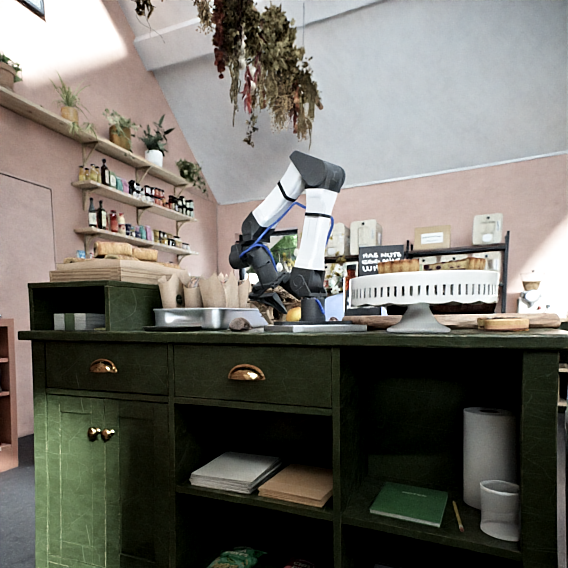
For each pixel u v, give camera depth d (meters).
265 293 1.406
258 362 1.204
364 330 1.199
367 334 1.060
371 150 5.456
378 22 4.429
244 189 6.375
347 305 1.404
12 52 3.802
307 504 1.203
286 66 3.681
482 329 1.211
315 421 1.500
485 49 4.421
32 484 2.806
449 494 1.284
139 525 1.414
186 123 5.765
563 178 5.022
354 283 1.082
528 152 5.093
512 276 5.246
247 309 1.620
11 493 2.677
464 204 5.396
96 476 1.465
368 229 5.465
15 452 3.131
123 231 4.629
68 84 4.283
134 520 1.421
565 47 4.296
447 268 1.037
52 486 1.546
